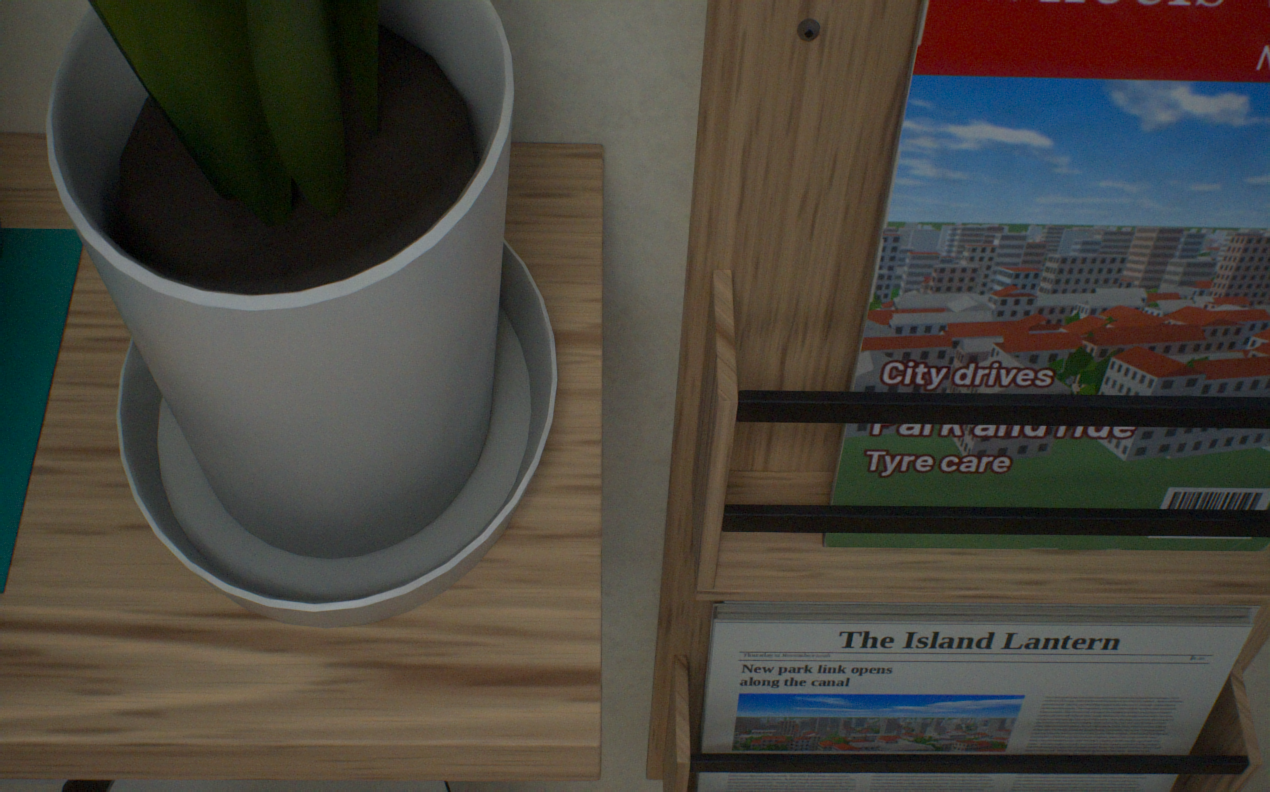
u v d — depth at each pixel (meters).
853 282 0.572
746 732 0.797
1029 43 0.469
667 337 0.608
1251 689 0.854
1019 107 0.486
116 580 0.433
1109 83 0.480
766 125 0.510
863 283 0.572
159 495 0.436
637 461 0.674
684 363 0.608
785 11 0.473
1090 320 0.554
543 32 0.489
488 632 0.429
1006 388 0.579
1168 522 0.599
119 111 0.387
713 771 0.774
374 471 0.397
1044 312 0.551
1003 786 0.838
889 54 0.487
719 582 0.637
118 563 0.435
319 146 0.347
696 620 0.768
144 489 0.427
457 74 0.405
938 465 0.610
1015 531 0.602
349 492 0.401
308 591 0.428
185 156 0.376
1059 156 0.500
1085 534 0.605
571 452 0.461
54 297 0.481
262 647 0.424
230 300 0.328
